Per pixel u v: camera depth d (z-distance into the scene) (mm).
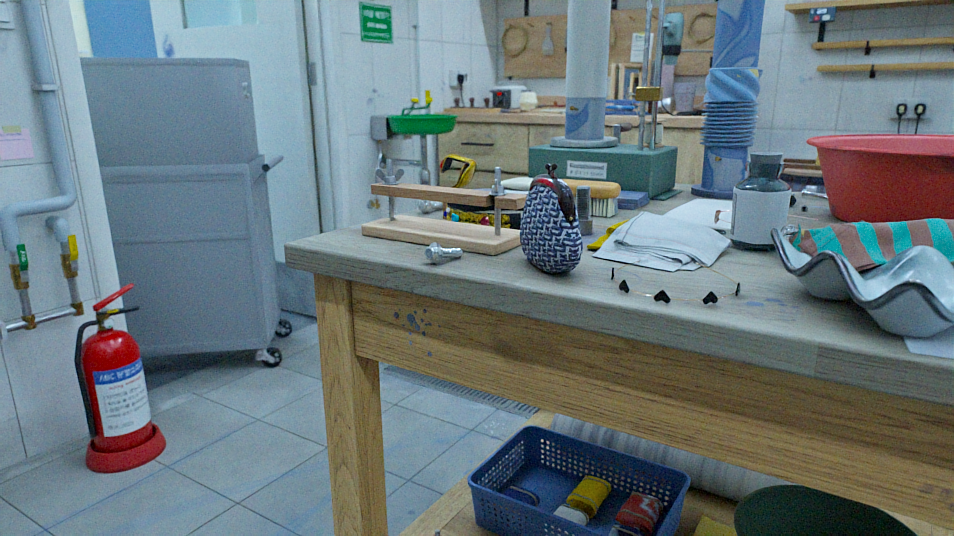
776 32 2752
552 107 3014
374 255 782
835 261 547
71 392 1862
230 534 1484
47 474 1724
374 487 957
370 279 775
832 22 2635
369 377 910
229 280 2248
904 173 835
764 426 590
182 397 2141
